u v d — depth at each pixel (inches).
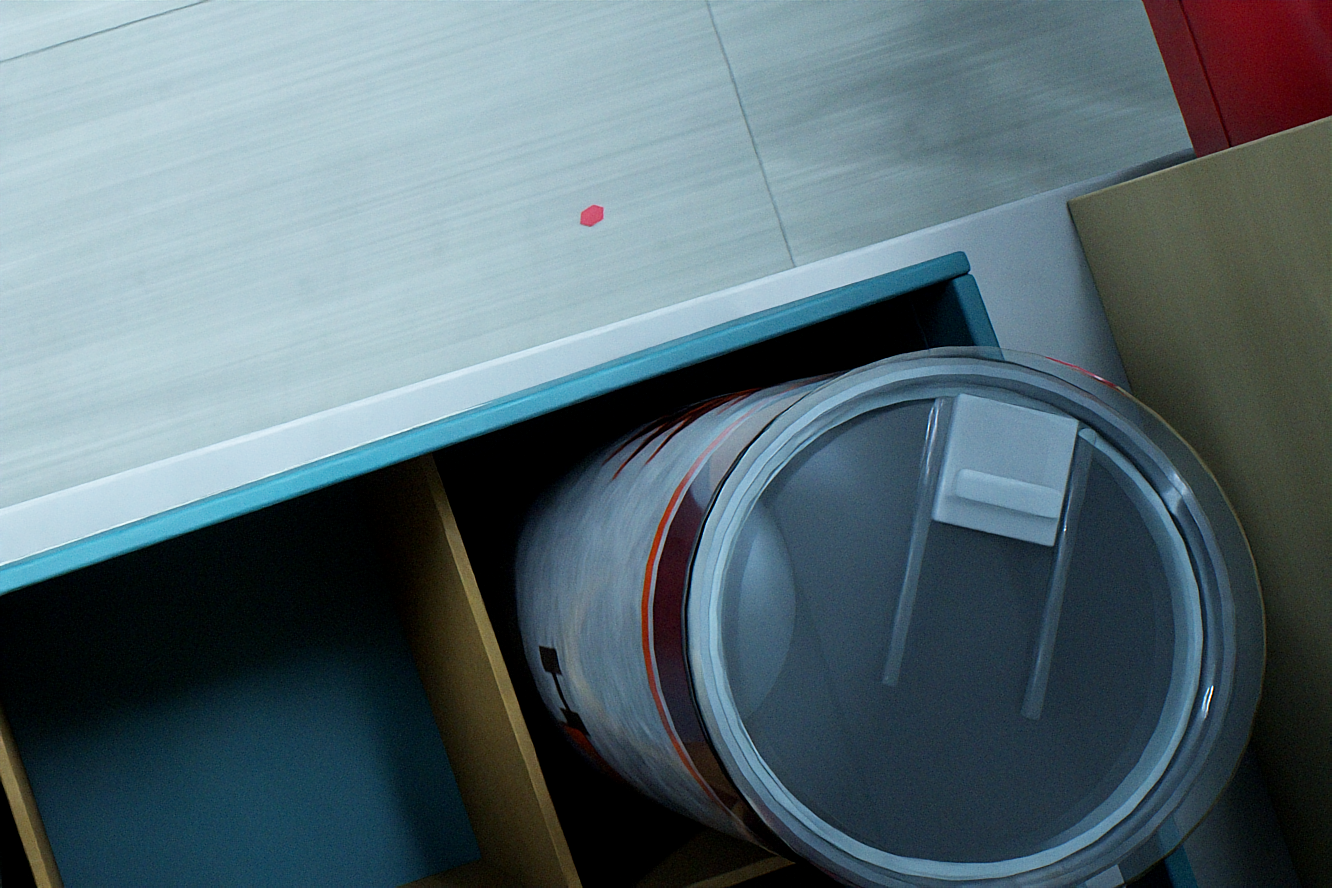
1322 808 20.97
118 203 30.19
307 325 30.07
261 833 21.61
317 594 21.78
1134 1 30.42
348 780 21.65
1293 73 19.91
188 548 21.81
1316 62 19.78
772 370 21.44
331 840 21.61
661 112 30.30
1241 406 20.29
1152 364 21.58
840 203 30.21
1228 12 20.26
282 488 16.94
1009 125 30.29
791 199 30.21
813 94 30.32
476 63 30.34
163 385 30.01
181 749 21.67
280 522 21.83
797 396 14.20
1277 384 19.63
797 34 30.38
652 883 18.41
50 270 30.12
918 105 30.31
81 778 21.64
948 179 30.24
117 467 29.93
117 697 21.70
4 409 29.98
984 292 22.21
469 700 19.49
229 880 21.58
